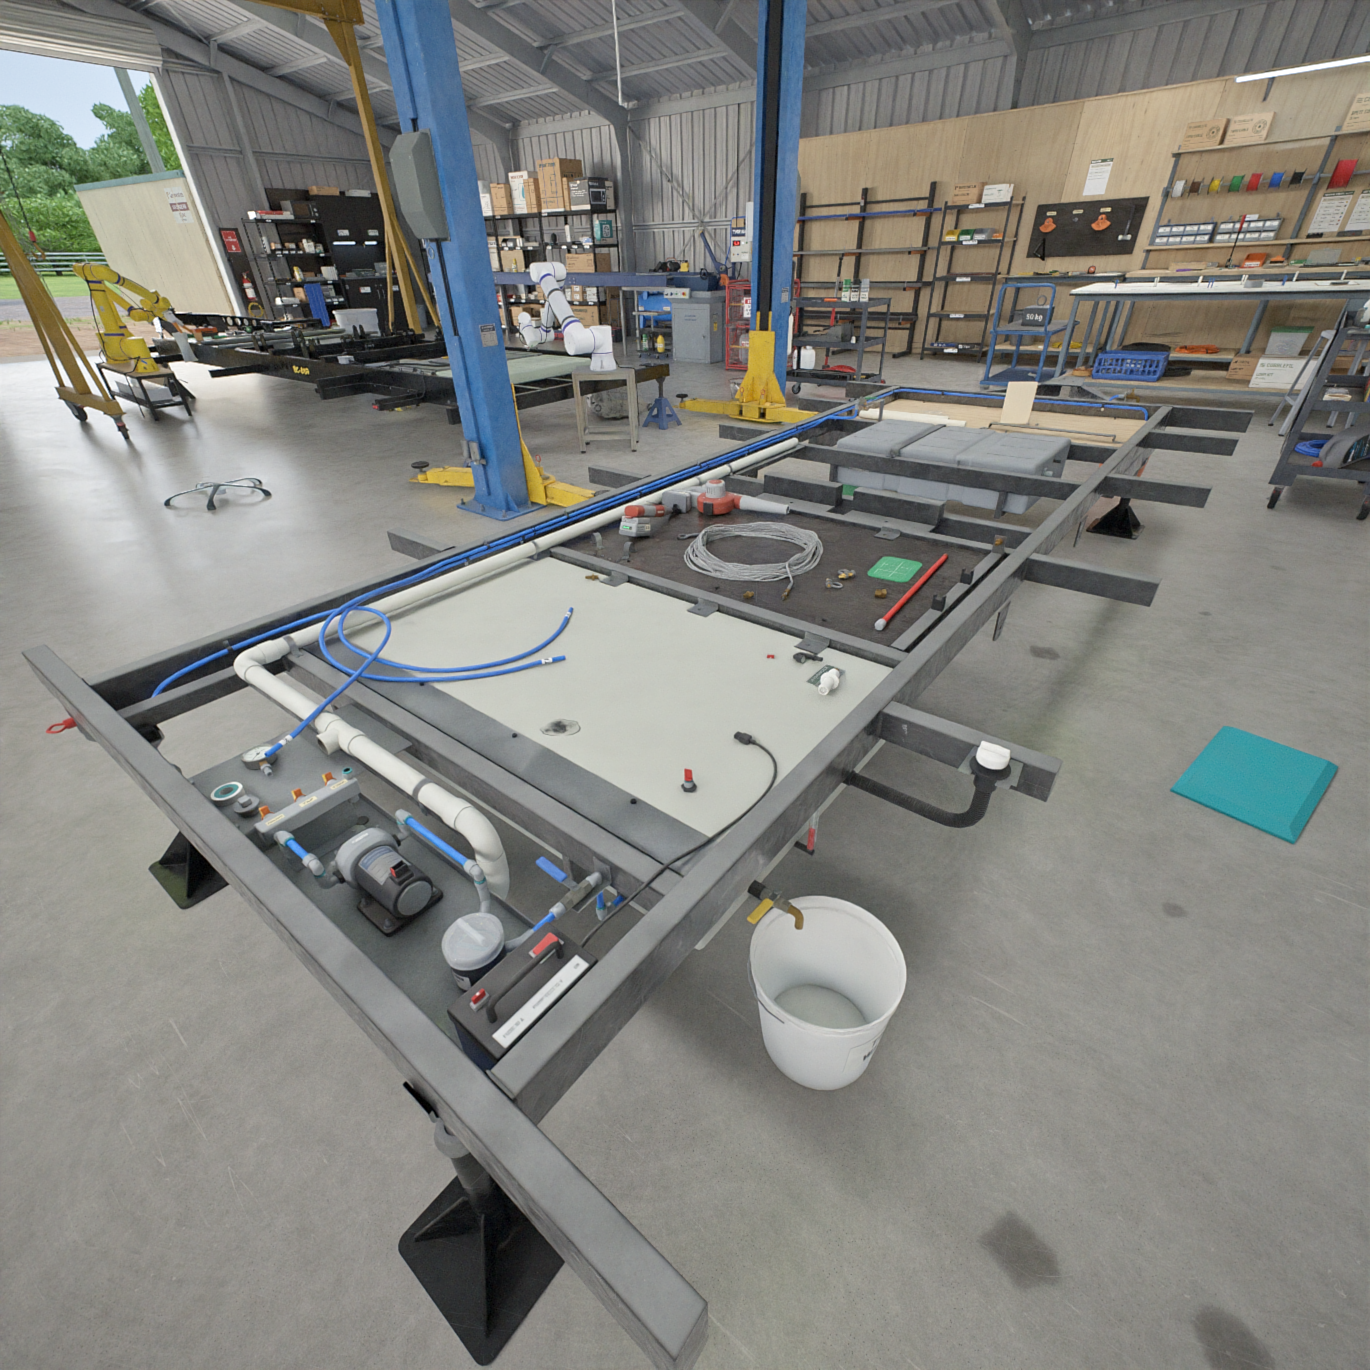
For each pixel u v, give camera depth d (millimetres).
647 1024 1447
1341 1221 1152
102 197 15977
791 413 5929
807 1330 1047
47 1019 1513
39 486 4999
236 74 11384
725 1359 1024
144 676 1689
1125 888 1713
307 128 12440
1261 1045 1387
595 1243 686
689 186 10659
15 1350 1072
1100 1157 1227
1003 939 1598
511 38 9050
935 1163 1222
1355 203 6512
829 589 2114
